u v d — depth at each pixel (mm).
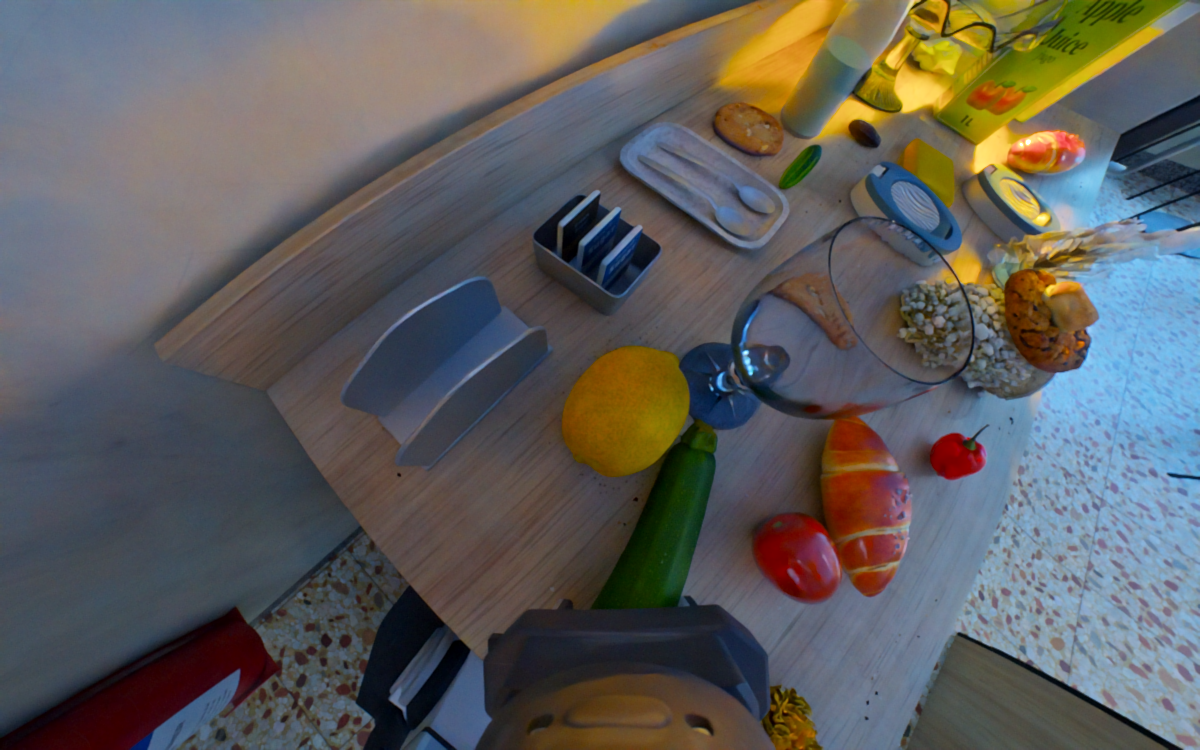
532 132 260
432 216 253
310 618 900
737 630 126
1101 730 714
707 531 241
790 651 216
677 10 310
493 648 134
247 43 127
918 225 314
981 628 1004
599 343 281
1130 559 1126
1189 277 1723
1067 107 546
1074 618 1037
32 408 158
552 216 265
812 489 256
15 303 129
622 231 279
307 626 891
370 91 187
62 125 107
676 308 296
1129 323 1561
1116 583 1091
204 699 472
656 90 330
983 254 360
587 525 238
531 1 210
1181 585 1110
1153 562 1130
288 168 185
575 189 329
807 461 263
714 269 312
